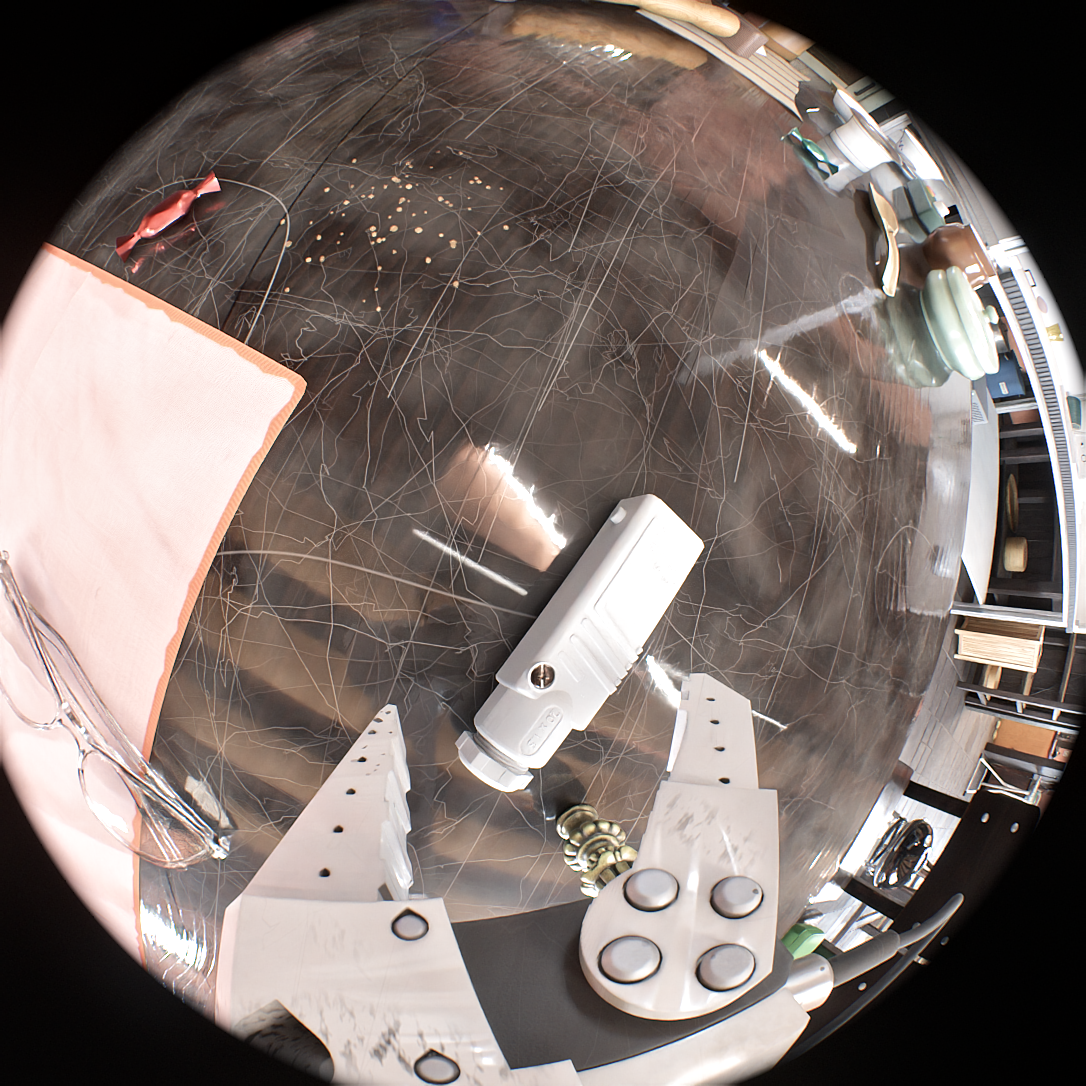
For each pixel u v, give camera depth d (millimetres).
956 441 242
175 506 110
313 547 124
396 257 128
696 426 160
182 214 95
